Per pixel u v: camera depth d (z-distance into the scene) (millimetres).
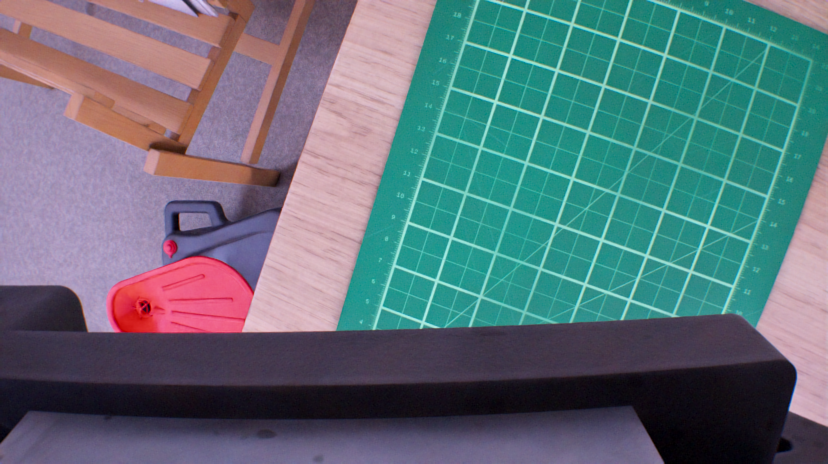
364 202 341
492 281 331
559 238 321
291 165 1298
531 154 318
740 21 287
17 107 1432
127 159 1379
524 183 320
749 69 289
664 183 306
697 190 303
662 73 299
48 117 1414
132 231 1402
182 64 907
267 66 1280
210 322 954
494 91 317
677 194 305
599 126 309
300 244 352
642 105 303
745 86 291
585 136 311
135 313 1004
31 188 1453
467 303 335
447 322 339
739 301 306
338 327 352
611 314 320
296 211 350
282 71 1108
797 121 287
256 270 1195
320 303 355
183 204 1192
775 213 296
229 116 1312
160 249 1392
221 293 940
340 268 349
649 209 309
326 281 352
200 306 955
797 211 293
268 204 1321
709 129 298
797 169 291
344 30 1237
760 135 292
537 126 315
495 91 317
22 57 945
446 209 330
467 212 328
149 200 1381
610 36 301
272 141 1300
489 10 312
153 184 1373
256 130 1123
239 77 1296
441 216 331
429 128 326
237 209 1337
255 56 1126
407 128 329
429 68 322
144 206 1386
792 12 282
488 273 330
